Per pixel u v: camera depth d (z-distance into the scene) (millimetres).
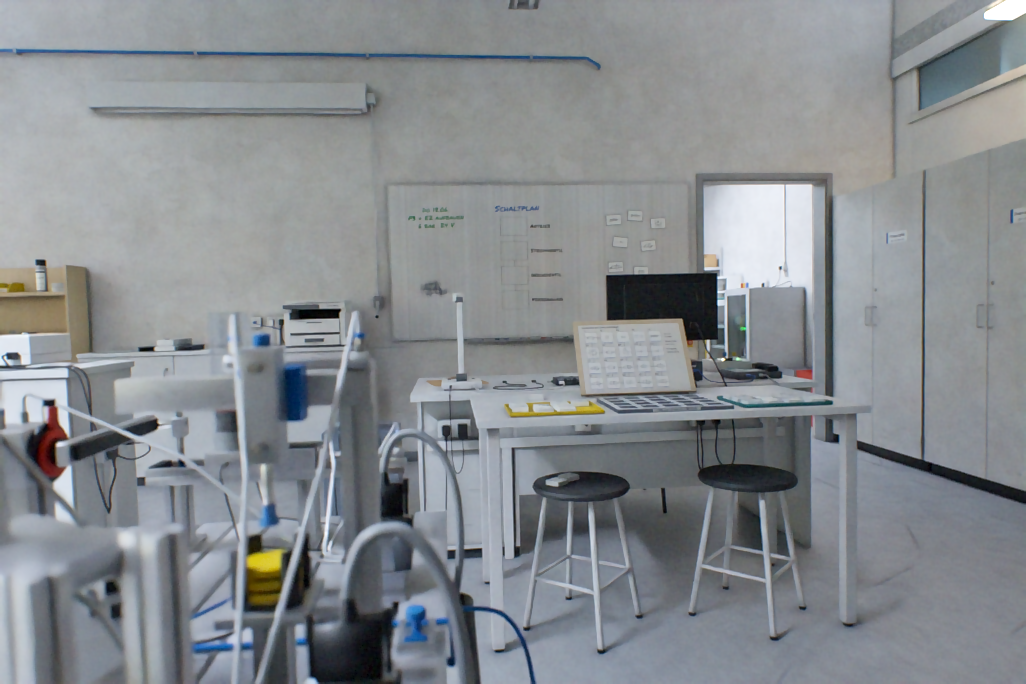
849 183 5278
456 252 4982
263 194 4844
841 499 2256
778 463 3088
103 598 457
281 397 456
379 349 4976
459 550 730
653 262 5133
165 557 293
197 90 4668
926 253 4213
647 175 5116
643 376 2617
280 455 449
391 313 4951
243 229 4841
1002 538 3067
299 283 4898
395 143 4920
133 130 4737
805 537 3017
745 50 5147
